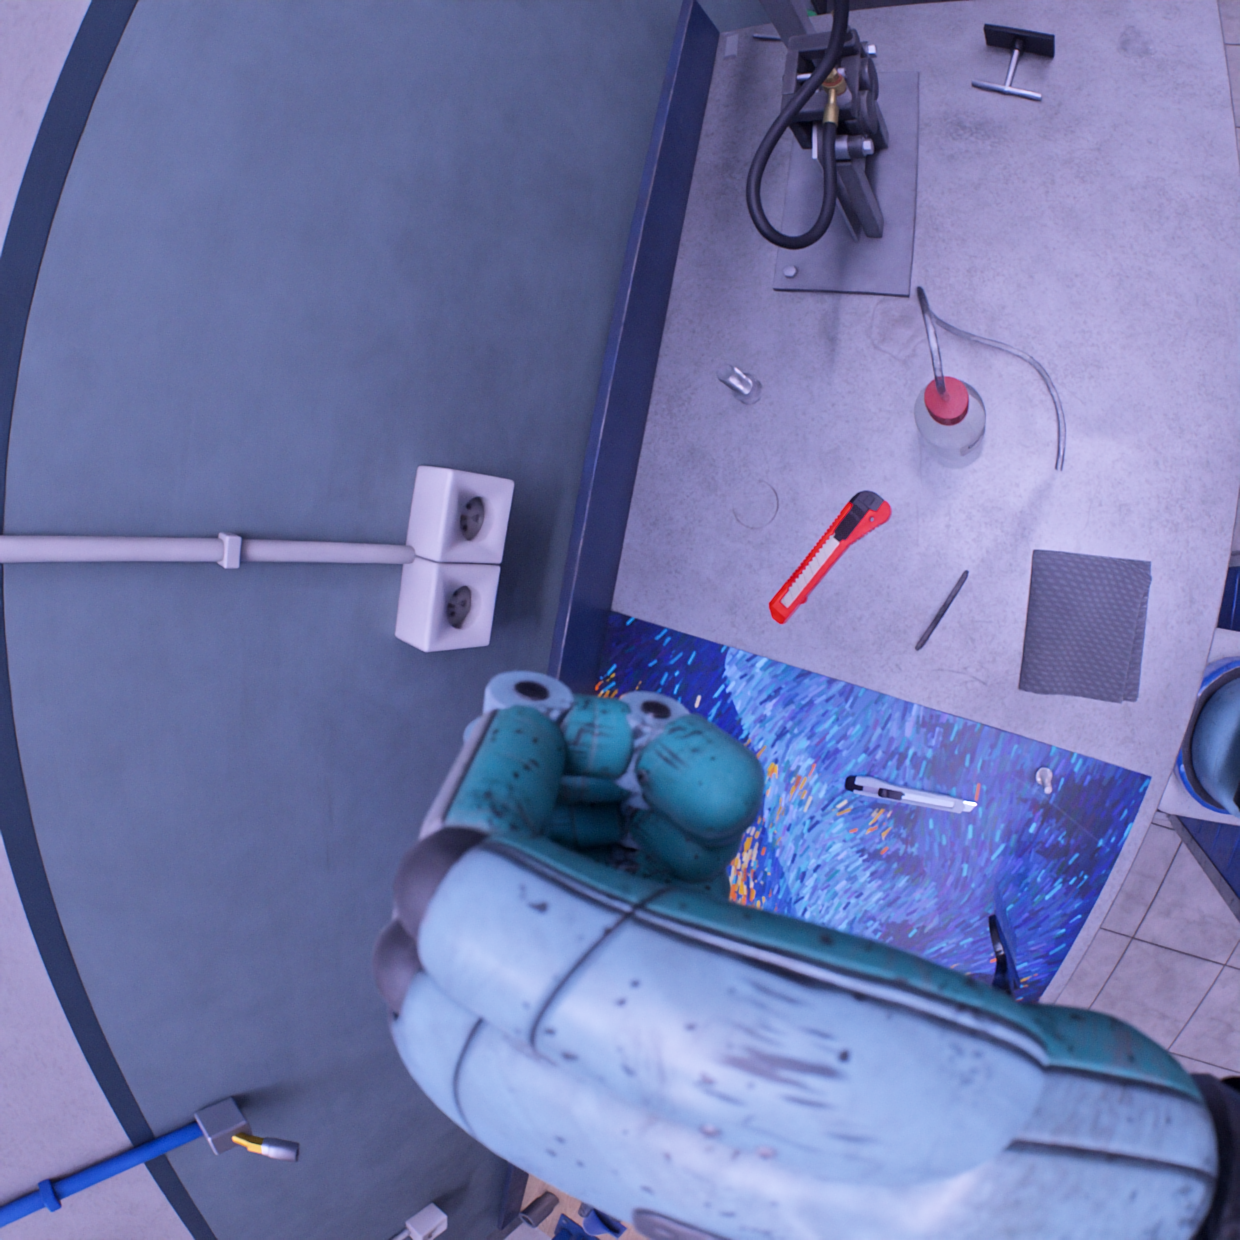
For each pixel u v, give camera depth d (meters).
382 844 0.538
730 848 0.127
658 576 0.667
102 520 0.275
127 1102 0.305
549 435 0.595
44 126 0.161
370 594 0.469
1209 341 0.317
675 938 0.055
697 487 0.634
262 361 0.338
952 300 0.461
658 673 0.668
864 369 0.520
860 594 0.539
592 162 0.520
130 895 0.321
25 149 0.159
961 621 0.483
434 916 0.059
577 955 0.054
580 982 0.052
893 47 0.438
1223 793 0.404
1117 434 0.385
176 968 0.356
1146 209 0.328
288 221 0.313
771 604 0.580
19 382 0.208
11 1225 0.192
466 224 0.432
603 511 0.644
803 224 0.531
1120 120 0.319
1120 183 0.337
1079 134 0.348
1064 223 0.381
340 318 0.375
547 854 0.065
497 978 0.054
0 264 0.175
